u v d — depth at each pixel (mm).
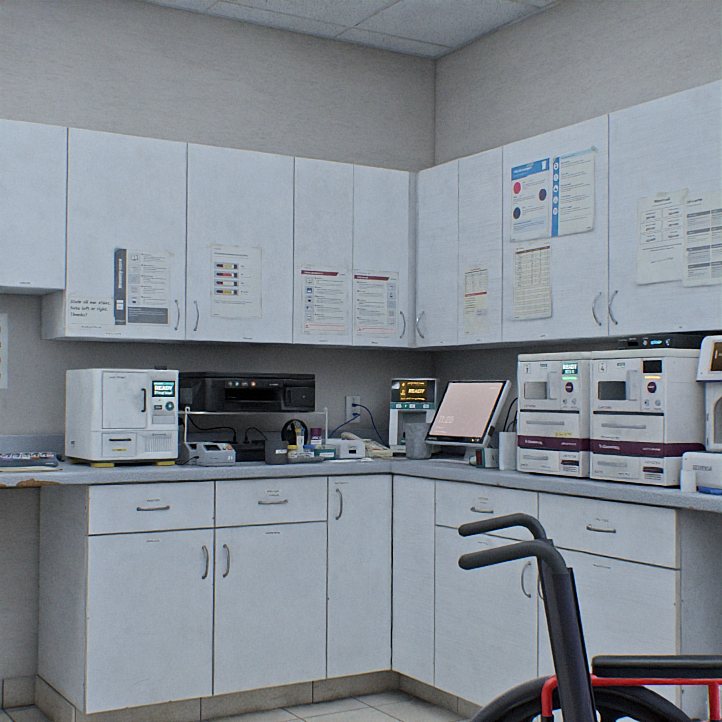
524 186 4026
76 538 3721
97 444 3772
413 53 5030
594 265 3702
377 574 4187
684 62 3804
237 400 4132
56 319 3975
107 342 4288
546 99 4429
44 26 4186
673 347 3214
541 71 4459
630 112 3571
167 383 3910
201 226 4151
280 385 4247
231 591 3876
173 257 4091
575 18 4290
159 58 4421
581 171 3763
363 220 4519
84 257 3919
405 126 5025
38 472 3543
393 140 4990
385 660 4197
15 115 4124
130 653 3683
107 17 4314
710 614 3055
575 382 3418
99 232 3948
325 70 4815
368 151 4920
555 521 3418
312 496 4049
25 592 4108
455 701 4030
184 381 4287
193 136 4490
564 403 3454
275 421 4656
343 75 4861
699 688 3027
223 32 4568
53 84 4200
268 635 3946
